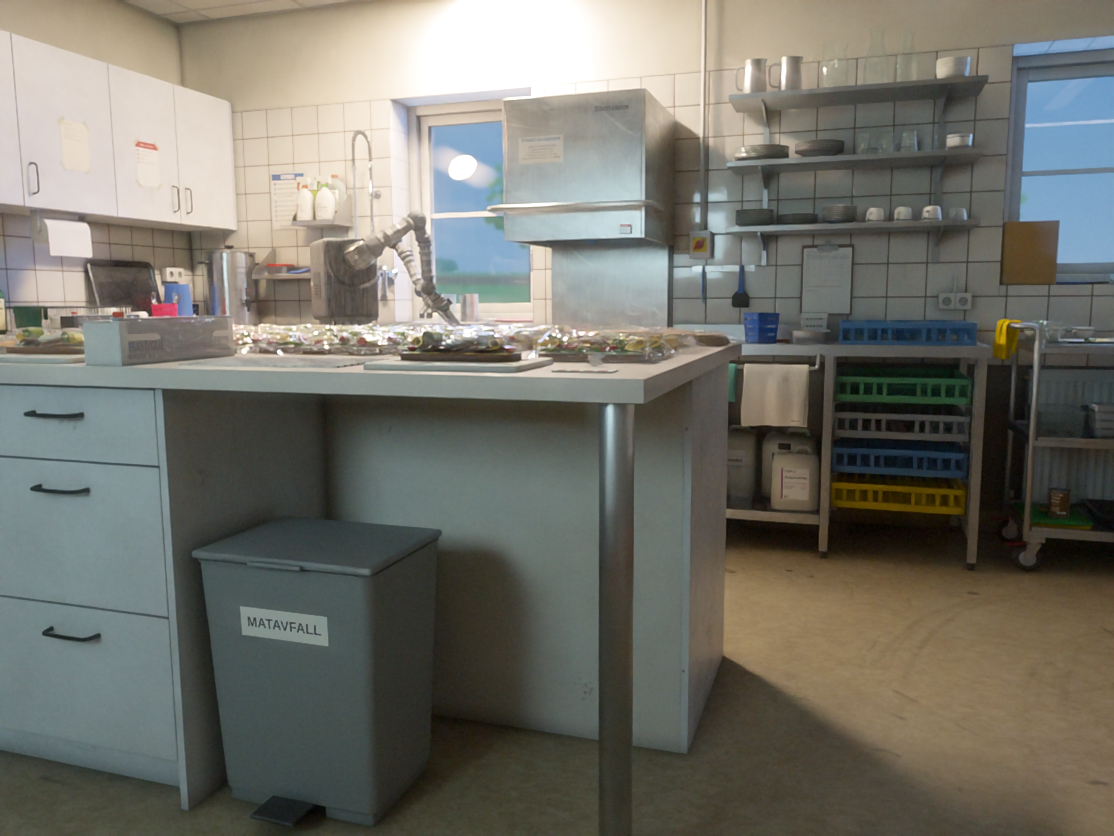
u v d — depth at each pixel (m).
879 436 3.514
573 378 1.421
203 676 1.851
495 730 2.156
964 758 2.013
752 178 4.102
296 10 4.739
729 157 4.123
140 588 1.789
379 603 1.696
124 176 4.212
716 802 1.842
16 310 3.919
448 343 1.634
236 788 1.858
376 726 1.724
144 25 4.755
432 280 3.957
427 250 3.920
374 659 1.698
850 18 3.890
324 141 4.783
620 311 4.324
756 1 4.004
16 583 1.898
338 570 1.665
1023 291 3.804
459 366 1.543
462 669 2.200
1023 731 2.137
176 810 1.824
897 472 3.509
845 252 4.001
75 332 1.958
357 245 3.687
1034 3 3.663
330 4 4.650
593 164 3.683
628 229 3.648
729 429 3.996
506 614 2.143
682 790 1.888
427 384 1.505
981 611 2.956
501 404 2.079
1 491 1.879
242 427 1.942
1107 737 2.105
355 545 1.803
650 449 1.977
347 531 1.913
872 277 3.990
